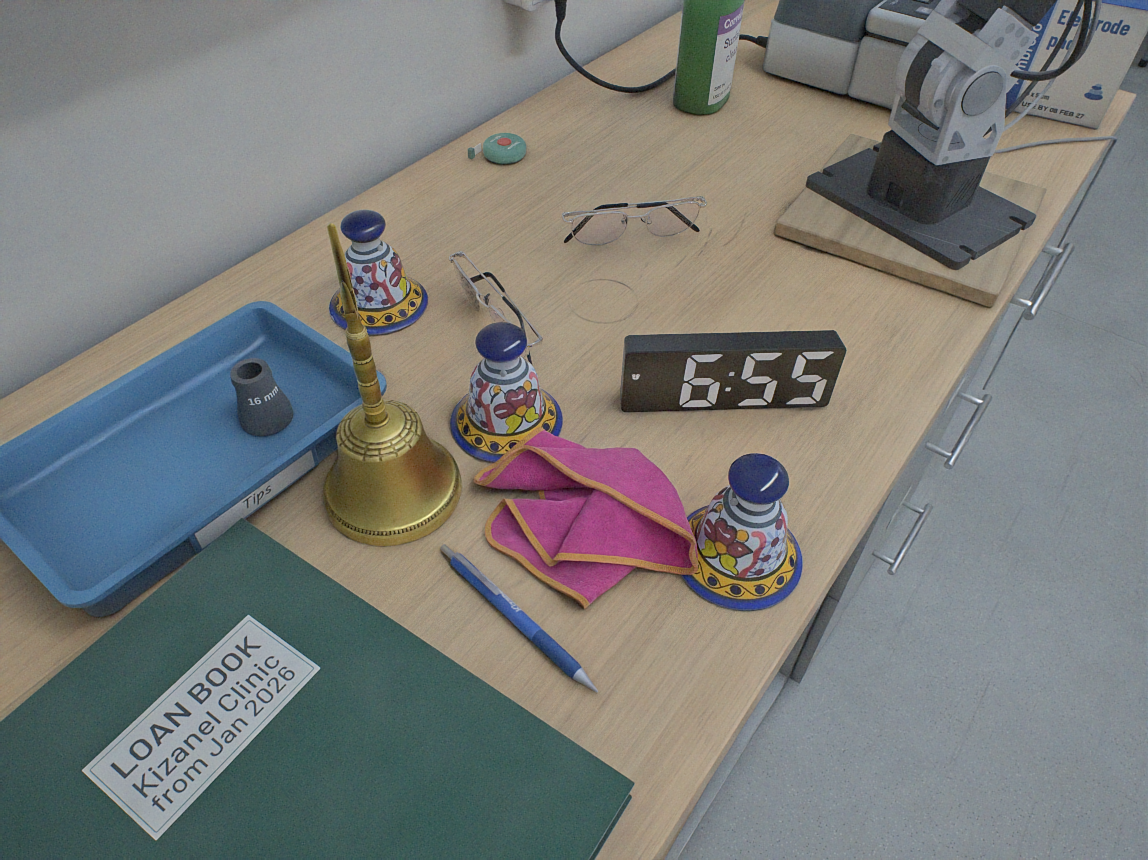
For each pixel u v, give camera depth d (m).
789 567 0.529
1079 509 1.711
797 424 0.629
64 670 0.463
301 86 0.748
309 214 0.823
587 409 0.638
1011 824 1.287
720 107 0.974
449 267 0.760
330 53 0.757
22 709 0.447
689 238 0.796
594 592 0.514
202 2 0.641
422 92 0.871
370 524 0.543
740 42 1.110
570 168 0.882
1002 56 0.669
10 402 0.636
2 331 0.631
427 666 0.467
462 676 0.463
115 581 0.488
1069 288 2.222
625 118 0.960
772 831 1.276
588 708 0.474
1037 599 1.564
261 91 0.717
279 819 0.410
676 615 0.516
